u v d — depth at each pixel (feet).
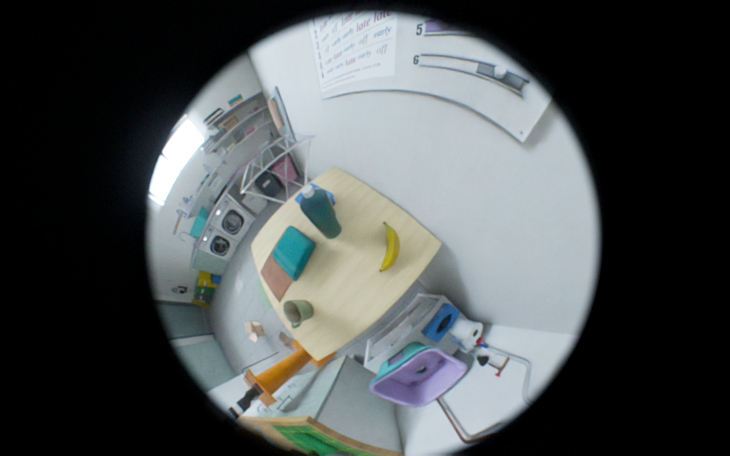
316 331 1.017
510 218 0.453
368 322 1.092
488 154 0.349
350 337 1.014
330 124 1.143
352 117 0.858
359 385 1.187
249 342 1.871
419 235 1.453
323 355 0.876
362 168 1.614
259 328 2.312
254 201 4.011
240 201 3.236
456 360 0.794
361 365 2.125
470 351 1.108
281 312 1.064
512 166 0.240
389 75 0.216
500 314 0.892
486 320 1.348
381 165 1.299
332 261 1.348
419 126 0.582
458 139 0.452
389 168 1.248
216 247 2.469
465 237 1.046
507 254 0.601
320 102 0.756
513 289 0.590
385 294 1.211
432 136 0.589
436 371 1.060
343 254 1.378
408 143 0.804
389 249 1.289
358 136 1.104
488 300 1.112
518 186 0.272
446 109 0.311
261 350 1.902
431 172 0.887
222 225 2.352
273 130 2.792
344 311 1.138
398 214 1.564
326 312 1.124
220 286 2.745
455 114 0.302
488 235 0.752
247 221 4.018
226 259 3.217
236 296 2.827
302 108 0.984
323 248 1.406
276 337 2.477
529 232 0.306
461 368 0.707
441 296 1.929
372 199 1.659
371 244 1.419
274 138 2.973
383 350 2.030
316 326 1.045
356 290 1.230
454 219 1.043
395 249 1.271
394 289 1.229
